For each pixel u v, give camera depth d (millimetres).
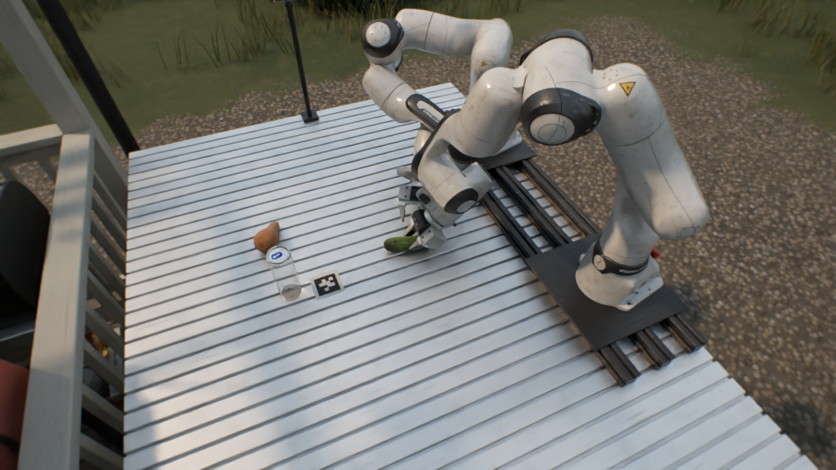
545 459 876
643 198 805
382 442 902
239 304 1122
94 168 1644
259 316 1112
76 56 1491
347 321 1090
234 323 1091
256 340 1053
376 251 1245
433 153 1015
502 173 1419
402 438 903
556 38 725
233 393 971
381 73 1258
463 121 815
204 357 1022
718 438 915
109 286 2082
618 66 690
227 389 970
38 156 1555
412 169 1077
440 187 1030
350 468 864
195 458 873
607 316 1050
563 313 1109
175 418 926
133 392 973
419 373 999
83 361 1094
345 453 882
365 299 1135
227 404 948
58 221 1229
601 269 1022
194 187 1425
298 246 1256
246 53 3889
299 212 1350
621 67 685
